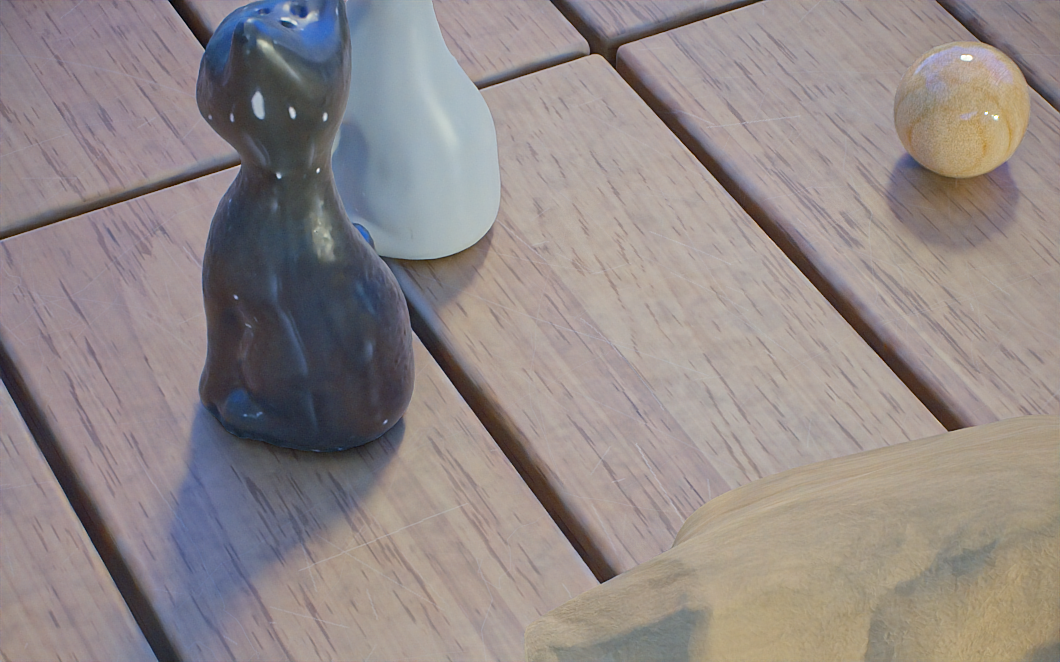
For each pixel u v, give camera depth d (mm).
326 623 565
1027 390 615
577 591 571
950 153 654
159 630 571
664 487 593
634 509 588
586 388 617
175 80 706
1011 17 721
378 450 603
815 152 680
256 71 529
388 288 587
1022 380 617
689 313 635
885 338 630
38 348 629
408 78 618
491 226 660
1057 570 466
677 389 616
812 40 715
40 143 687
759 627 472
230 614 567
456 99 627
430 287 643
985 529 467
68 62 712
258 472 598
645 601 480
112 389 618
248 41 525
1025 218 660
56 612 568
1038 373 619
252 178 561
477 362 624
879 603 470
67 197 671
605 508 589
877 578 470
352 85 620
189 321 635
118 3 732
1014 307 636
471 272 647
